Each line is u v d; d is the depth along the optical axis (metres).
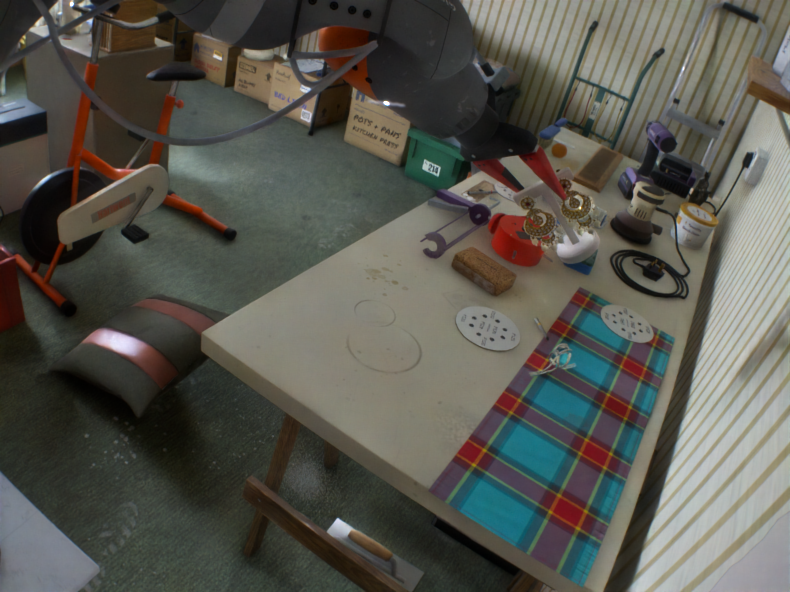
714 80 2.839
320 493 1.639
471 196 1.520
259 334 0.927
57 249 1.962
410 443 0.821
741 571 0.421
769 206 1.175
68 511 1.385
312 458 1.731
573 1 3.065
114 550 1.341
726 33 2.699
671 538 0.666
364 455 0.806
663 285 1.386
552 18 3.172
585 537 0.748
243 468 1.644
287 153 3.364
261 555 1.442
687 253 1.581
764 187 1.365
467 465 0.809
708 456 0.715
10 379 1.659
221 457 1.654
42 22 3.682
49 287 1.963
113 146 2.331
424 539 1.592
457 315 1.084
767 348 0.702
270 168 3.164
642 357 1.116
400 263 1.186
